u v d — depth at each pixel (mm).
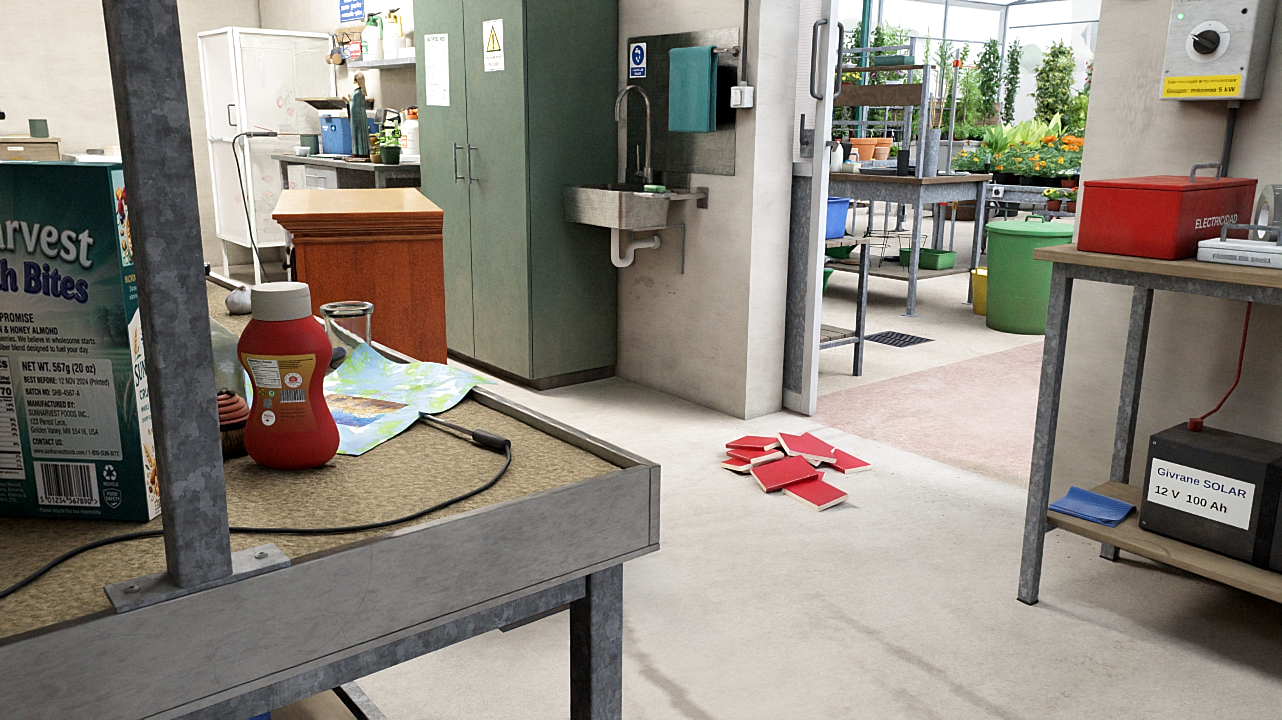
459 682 2004
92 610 694
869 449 3430
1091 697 1980
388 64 5265
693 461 3293
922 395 4107
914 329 5394
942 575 2491
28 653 634
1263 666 2106
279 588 730
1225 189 2079
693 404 3948
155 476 846
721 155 3641
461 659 2088
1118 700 1972
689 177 3794
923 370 4516
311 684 792
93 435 824
